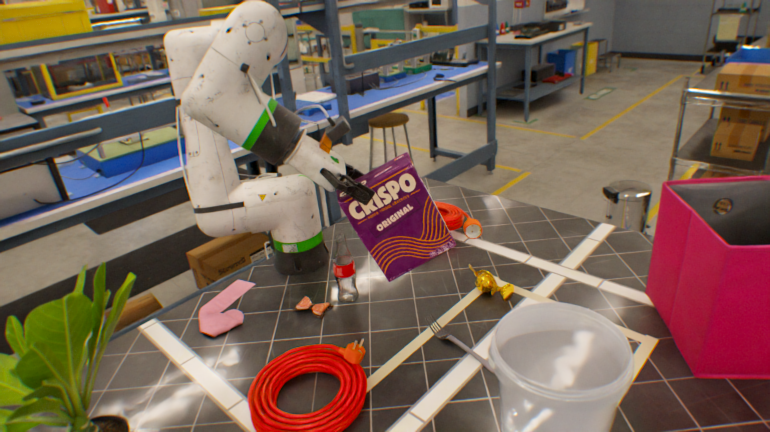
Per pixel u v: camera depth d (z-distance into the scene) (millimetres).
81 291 802
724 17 6348
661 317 1052
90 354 722
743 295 811
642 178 3870
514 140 4927
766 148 2782
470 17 5362
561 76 6089
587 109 5696
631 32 8041
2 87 3616
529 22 6143
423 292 1212
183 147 2359
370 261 1362
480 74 3714
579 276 1217
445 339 1053
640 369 930
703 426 807
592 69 7304
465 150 4781
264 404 886
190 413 925
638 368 933
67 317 623
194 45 1168
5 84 3625
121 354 1093
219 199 1222
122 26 1975
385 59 2908
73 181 2151
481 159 3971
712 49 6786
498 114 5804
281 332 1118
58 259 3458
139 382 1009
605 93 6273
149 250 3446
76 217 1944
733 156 2678
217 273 2715
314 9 2466
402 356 1017
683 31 7528
